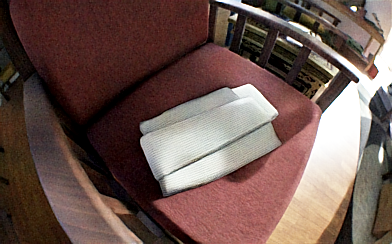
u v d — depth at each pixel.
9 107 0.851
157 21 0.389
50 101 0.211
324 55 0.370
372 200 0.597
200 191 0.315
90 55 0.293
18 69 0.195
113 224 0.123
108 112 0.406
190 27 0.504
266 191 0.318
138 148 0.357
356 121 1.012
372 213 0.537
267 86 0.497
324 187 0.710
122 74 0.402
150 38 0.408
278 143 0.381
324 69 0.470
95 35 0.275
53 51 0.210
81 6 0.206
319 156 0.823
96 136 0.365
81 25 0.233
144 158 0.345
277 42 0.544
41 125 0.172
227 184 0.325
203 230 0.269
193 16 0.482
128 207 0.322
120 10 0.286
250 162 0.355
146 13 0.346
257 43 0.625
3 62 0.792
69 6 0.184
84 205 0.127
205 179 0.325
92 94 0.352
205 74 0.505
